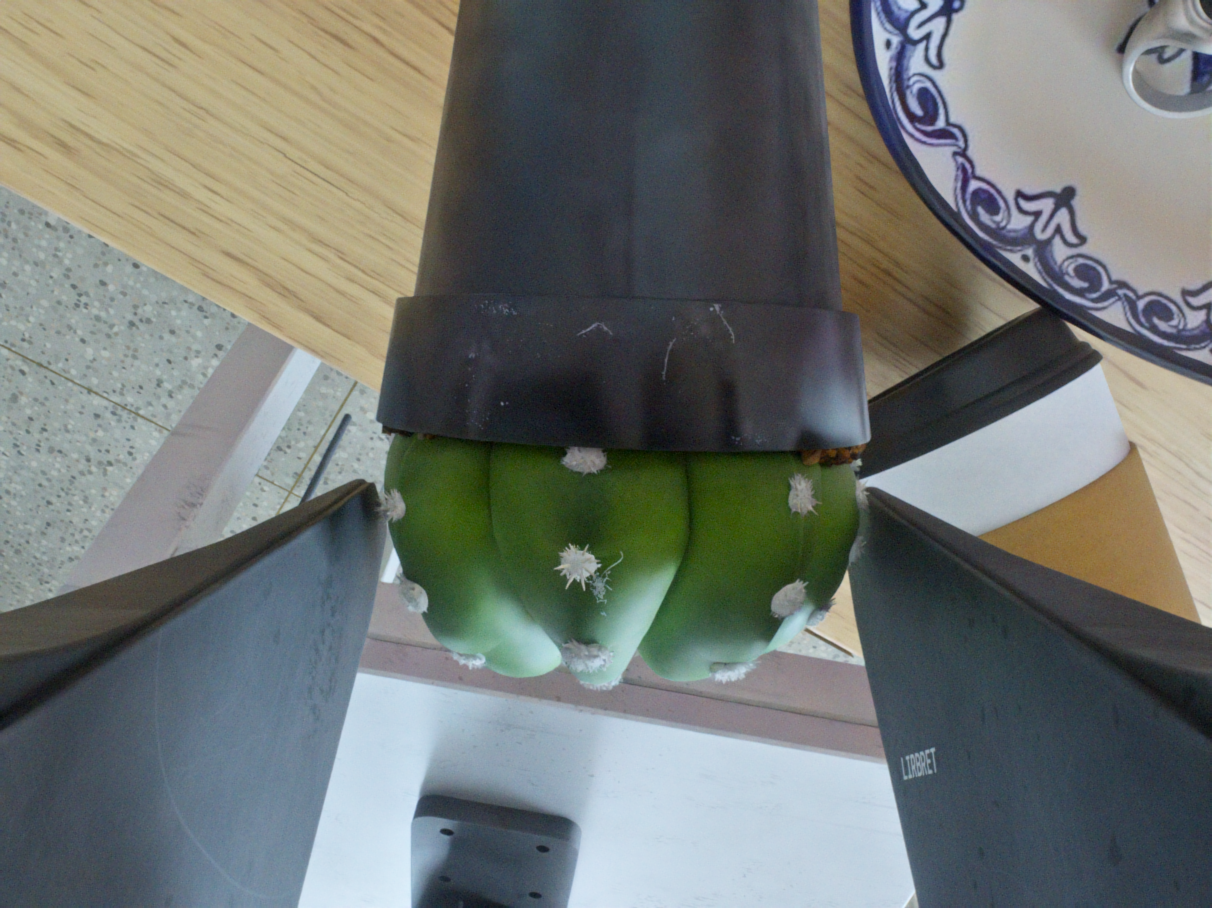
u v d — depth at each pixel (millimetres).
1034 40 203
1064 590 90
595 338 105
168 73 239
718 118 109
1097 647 76
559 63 109
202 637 86
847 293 254
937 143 204
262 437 486
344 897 490
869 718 386
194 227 265
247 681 97
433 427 112
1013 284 216
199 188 257
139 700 76
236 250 268
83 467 1604
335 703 125
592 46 108
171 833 83
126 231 268
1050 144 214
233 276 273
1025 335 210
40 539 1729
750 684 391
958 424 206
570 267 108
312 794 119
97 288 1378
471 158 115
